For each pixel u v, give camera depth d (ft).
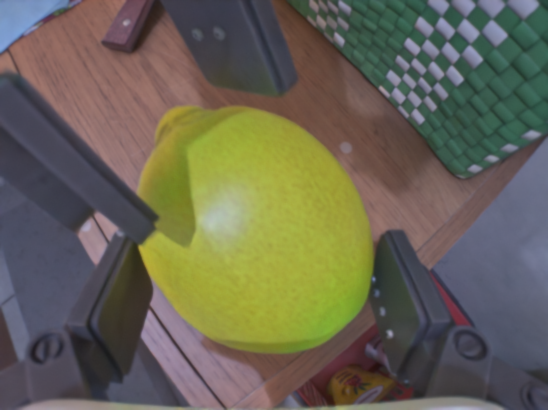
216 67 0.276
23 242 2.429
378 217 0.794
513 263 1.763
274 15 0.212
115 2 0.937
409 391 2.184
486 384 0.199
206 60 0.277
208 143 0.279
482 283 2.161
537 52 0.436
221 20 0.219
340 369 2.702
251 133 0.285
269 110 0.854
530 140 0.570
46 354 0.221
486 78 0.547
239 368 0.682
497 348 2.449
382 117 0.872
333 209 0.288
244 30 0.213
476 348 0.227
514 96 0.518
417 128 0.841
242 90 0.280
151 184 0.287
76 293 2.359
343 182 0.315
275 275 0.265
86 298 0.257
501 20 0.453
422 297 0.263
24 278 2.352
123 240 0.323
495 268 1.942
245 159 0.268
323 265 0.275
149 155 0.801
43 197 0.169
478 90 0.580
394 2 0.608
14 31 0.878
